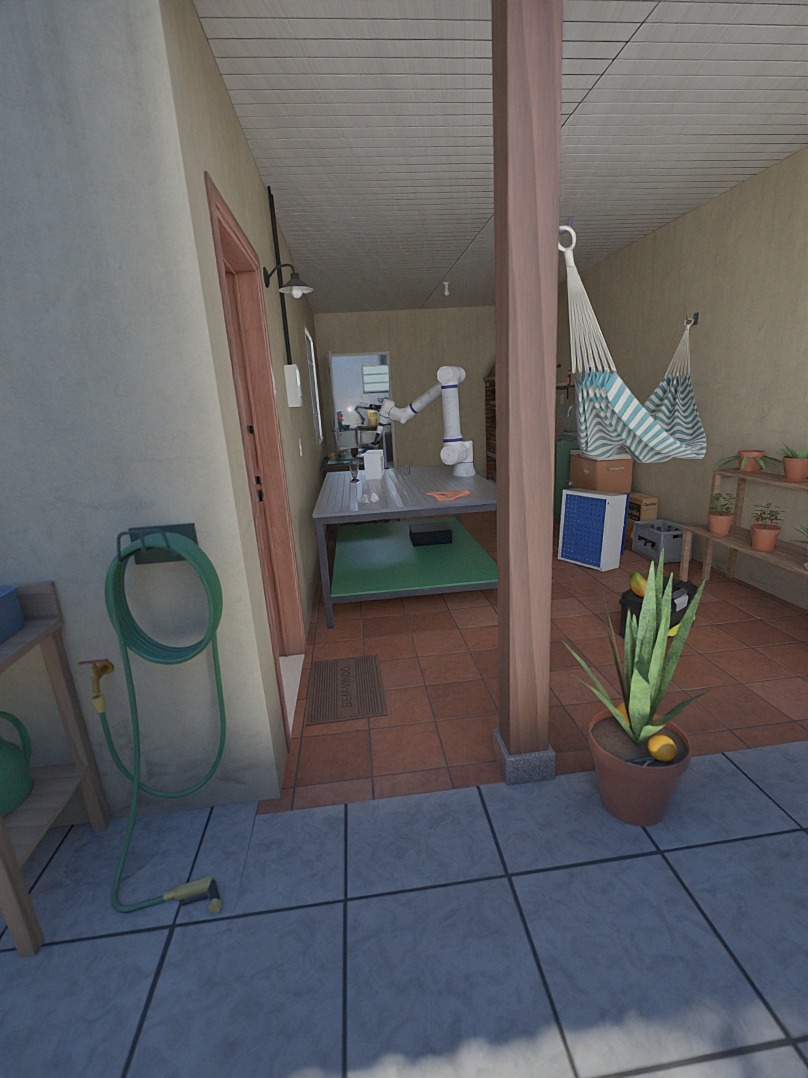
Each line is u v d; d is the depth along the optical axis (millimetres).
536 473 1610
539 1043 1144
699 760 1974
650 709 1695
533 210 1407
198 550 1554
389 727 2288
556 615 3316
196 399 1507
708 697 2363
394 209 3504
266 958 1357
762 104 2420
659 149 2831
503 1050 1135
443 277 5610
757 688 2408
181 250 1400
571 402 6269
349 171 2881
